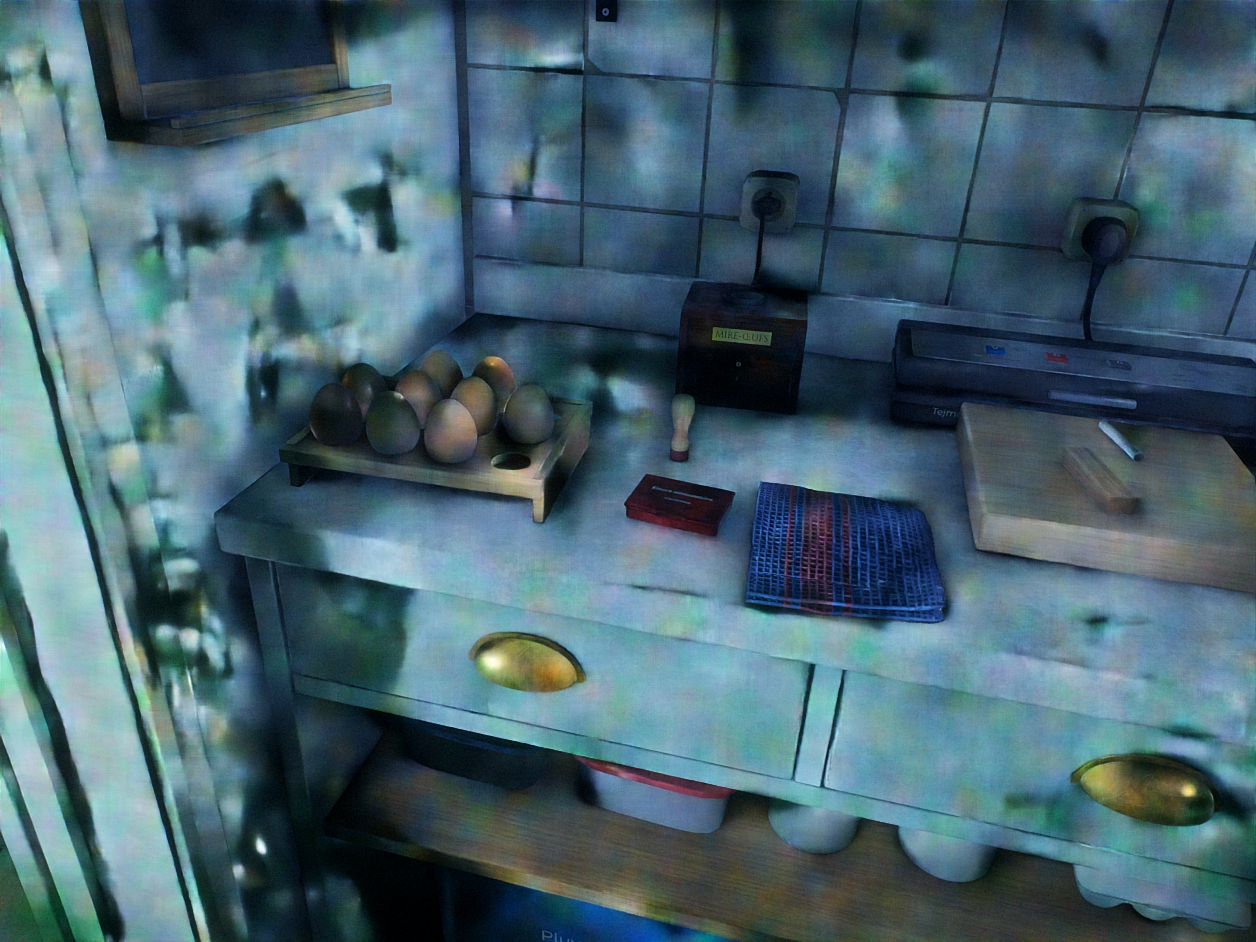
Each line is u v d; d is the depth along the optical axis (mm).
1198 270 1012
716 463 863
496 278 1199
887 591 663
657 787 1027
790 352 939
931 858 957
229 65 704
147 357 683
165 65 640
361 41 902
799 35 1007
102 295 632
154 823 788
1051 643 638
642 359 1099
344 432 766
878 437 929
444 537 728
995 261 1060
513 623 762
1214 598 696
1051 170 1005
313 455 757
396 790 1008
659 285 1149
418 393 794
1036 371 907
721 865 938
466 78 1118
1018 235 1042
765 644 669
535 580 695
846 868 941
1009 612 669
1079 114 975
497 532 738
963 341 975
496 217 1186
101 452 633
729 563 711
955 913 900
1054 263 1045
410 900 1257
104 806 795
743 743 758
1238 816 672
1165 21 922
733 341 944
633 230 1149
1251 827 673
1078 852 725
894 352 1048
